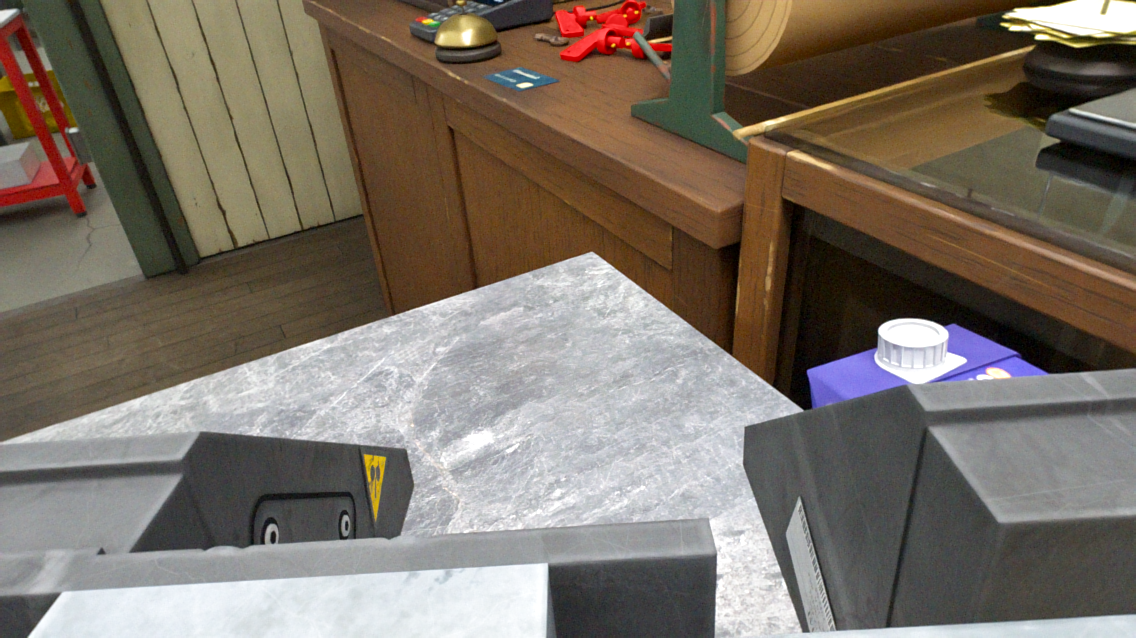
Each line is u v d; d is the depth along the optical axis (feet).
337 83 5.038
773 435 0.457
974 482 0.222
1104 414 0.245
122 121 7.156
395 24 3.802
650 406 1.358
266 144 8.143
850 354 2.369
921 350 0.551
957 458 0.232
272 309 7.339
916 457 0.254
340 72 4.966
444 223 3.879
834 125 1.641
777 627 0.966
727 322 1.981
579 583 0.195
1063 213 2.657
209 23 7.351
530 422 1.343
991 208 1.248
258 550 0.204
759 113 2.225
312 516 0.364
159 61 7.287
